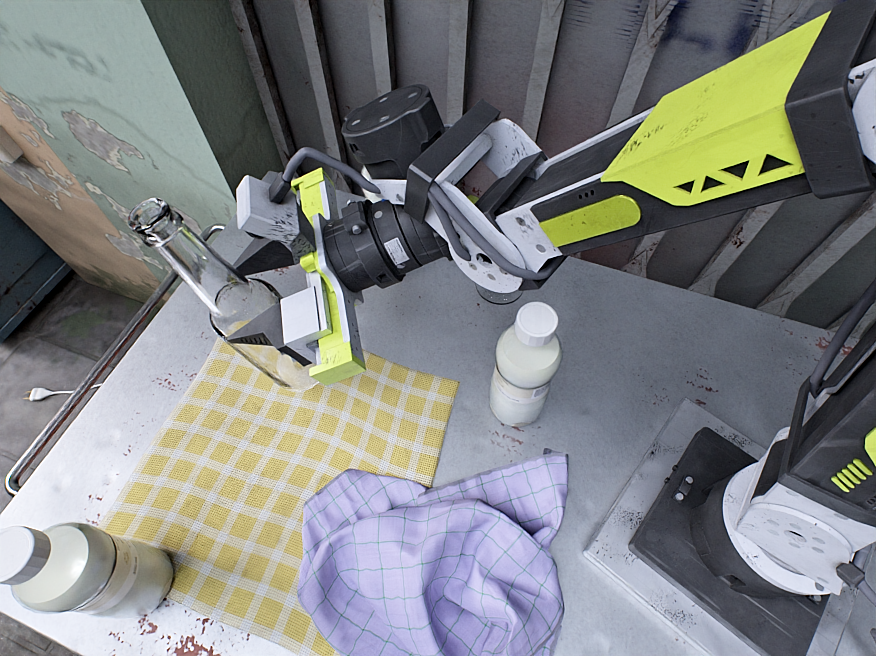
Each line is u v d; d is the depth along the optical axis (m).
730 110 0.178
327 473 0.493
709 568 0.420
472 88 0.676
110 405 0.531
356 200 0.682
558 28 0.550
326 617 0.413
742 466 0.466
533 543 0.429
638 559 0.440
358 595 0.436
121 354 1.416
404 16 0.628
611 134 0.264
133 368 0.553
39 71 0.757
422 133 0.303
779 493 0.311
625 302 0.596
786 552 0.346
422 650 0.398
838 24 0.169
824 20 0.183
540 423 0.520
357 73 0.724
